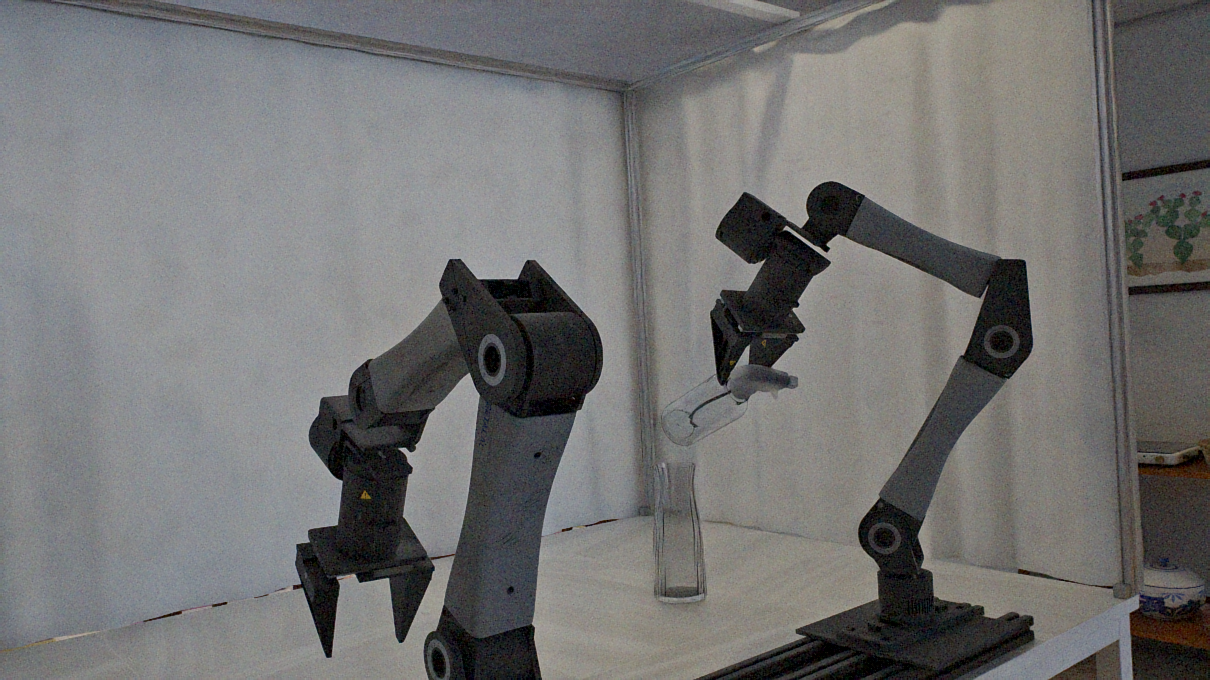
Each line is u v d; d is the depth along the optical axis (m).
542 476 0.725
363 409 0.898
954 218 1.549
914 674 1.004
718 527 1.939
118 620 1.444
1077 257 1.390
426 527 1.807
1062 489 1.423
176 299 1.529
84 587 1.426
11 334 1.387
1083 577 1.399
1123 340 1.331
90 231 1.444
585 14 3.117
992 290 1.052
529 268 0.757
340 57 1.716
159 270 1.517
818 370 1.765
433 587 1.581
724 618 1.325
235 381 1.572
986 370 1.070
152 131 1.517
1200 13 3.335
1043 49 1.420
